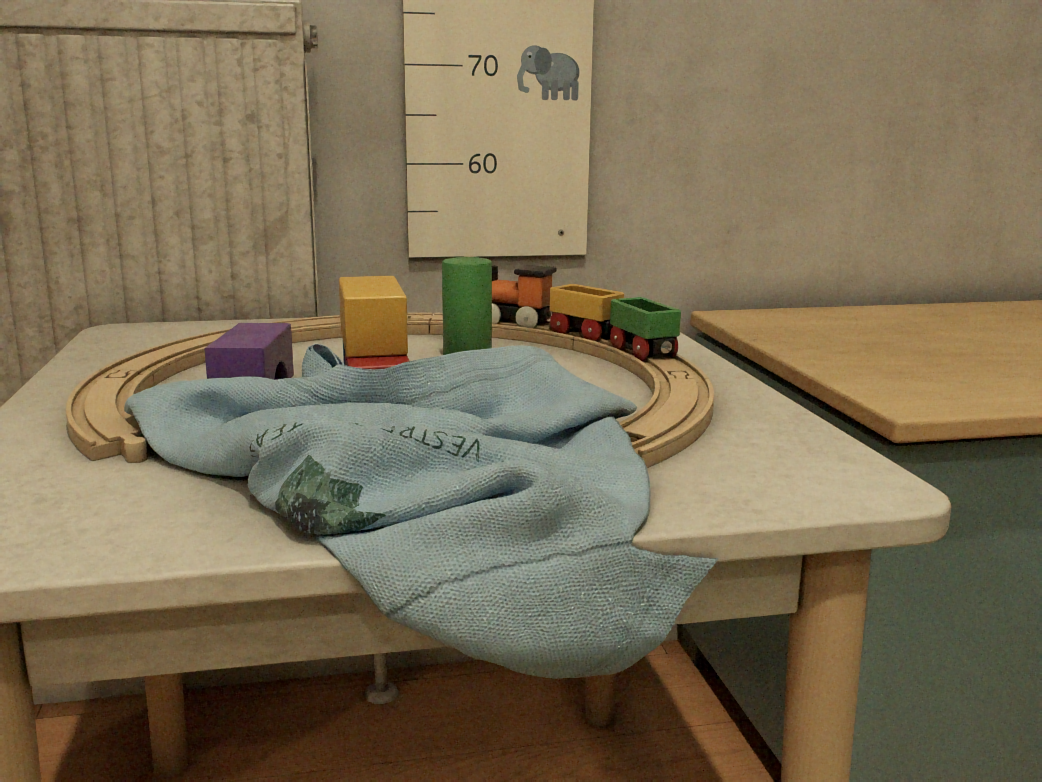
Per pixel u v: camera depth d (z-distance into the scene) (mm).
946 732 840
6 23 831
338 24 978
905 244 1173
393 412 536
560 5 1007
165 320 927
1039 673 843
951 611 804
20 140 861
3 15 828
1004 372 858
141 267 907
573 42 1020
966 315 1102
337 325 847
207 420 575
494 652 436
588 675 471
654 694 1127
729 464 553
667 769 999
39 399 662
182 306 925
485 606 432
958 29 1110
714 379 729
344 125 1006
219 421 577
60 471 532
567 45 1020
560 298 818
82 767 992
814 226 1143
